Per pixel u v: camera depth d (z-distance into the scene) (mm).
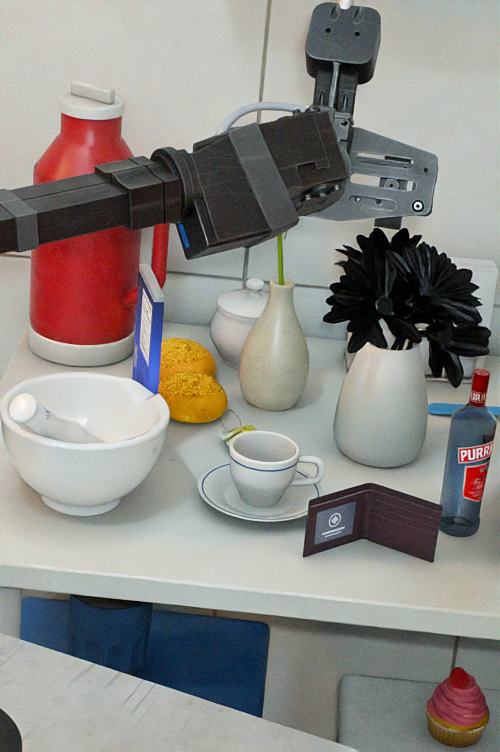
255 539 1401
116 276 1658
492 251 1770
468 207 1750
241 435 1453
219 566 1356
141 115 1730
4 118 1741
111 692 1248
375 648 1999
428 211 1103
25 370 1671
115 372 1685
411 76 1694
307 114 993
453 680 1634
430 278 1499
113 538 1382
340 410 1541
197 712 1234
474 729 1631
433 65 1687
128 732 1205
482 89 1695
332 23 1085
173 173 946
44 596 1997
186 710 1235
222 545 1387
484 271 1688
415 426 1528
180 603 1338
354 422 1525
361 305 1472
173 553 1368
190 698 1249
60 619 1792
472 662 1998
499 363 1792
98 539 1379
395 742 1643
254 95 1713
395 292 1496
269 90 1709
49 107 1733
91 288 1651
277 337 1601
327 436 1593
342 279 1458
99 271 1645
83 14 1688
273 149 978
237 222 959
